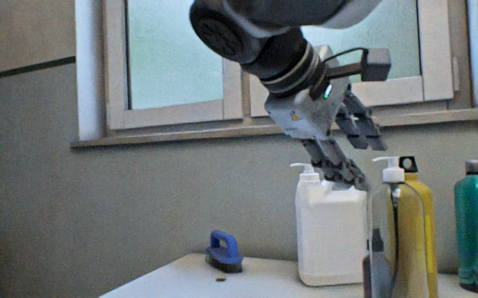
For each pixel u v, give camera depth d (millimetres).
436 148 853
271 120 1161
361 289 768
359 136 499
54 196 1390
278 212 1014
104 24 1460
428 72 956
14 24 1493
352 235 797
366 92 1021
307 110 379
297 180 992
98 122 1420
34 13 1443
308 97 379
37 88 1433
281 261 992
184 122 1273
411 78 973
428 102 975
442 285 770
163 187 1178
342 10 251
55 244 1387
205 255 1087
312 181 811
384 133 901
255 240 1043
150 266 1198
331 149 421
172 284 849
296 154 994
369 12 259
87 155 1319
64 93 1370
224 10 306
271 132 1003
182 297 767
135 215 1226
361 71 360
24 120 1465
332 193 821
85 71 1375
